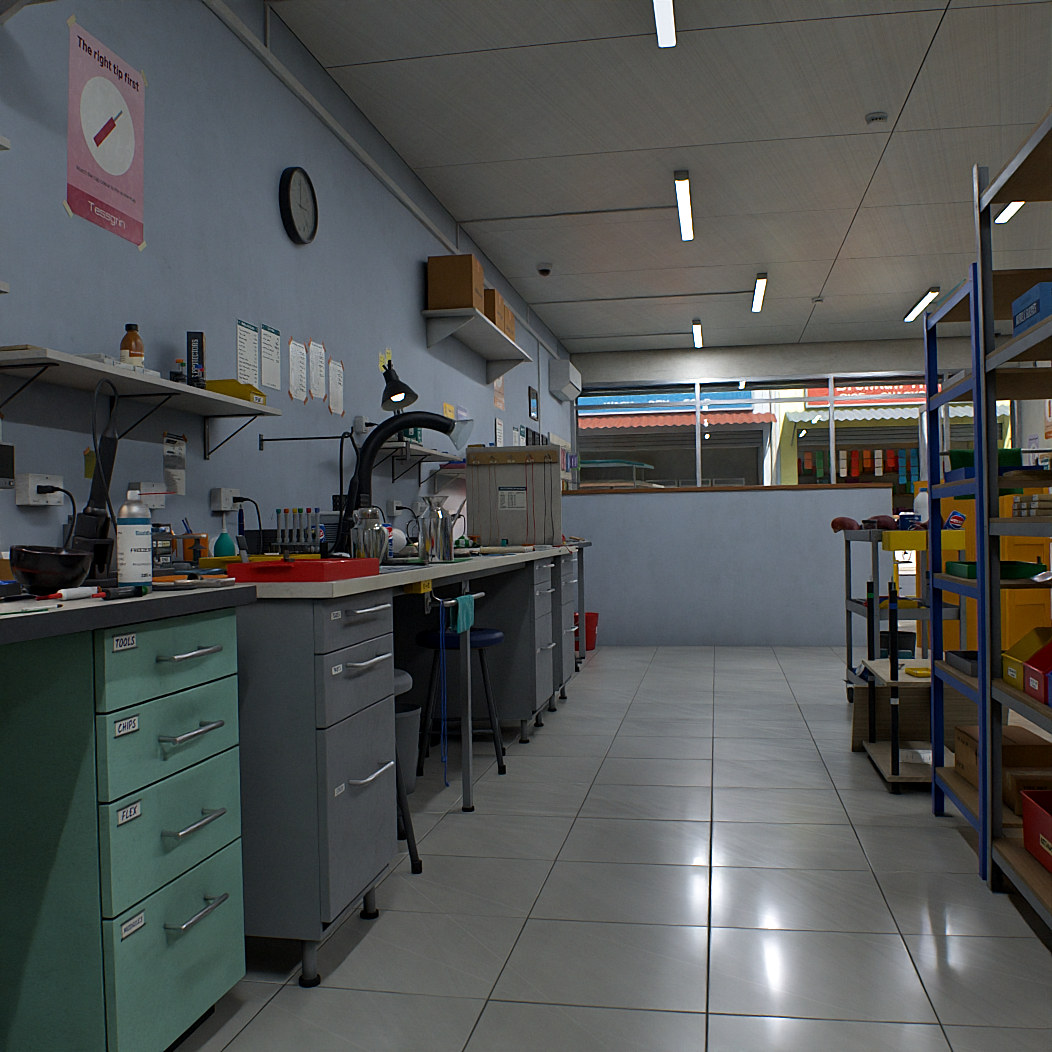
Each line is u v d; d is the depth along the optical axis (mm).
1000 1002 1791
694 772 3585
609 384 10867
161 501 2756
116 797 1439
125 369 2270
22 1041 1445
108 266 2581
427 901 2374
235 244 3287
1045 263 7313
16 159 2227
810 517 7199
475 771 3661
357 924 2237
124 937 1444
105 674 1422
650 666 6332
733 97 4411
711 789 3354
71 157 2426
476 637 3626
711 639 7322
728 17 3697
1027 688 2144
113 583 1800
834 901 2317
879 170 5348
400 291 5042
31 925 1442
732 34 3829
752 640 7270
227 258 3231
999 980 1879
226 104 3229
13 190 2218
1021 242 6754
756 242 6729
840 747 3931
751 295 8302
